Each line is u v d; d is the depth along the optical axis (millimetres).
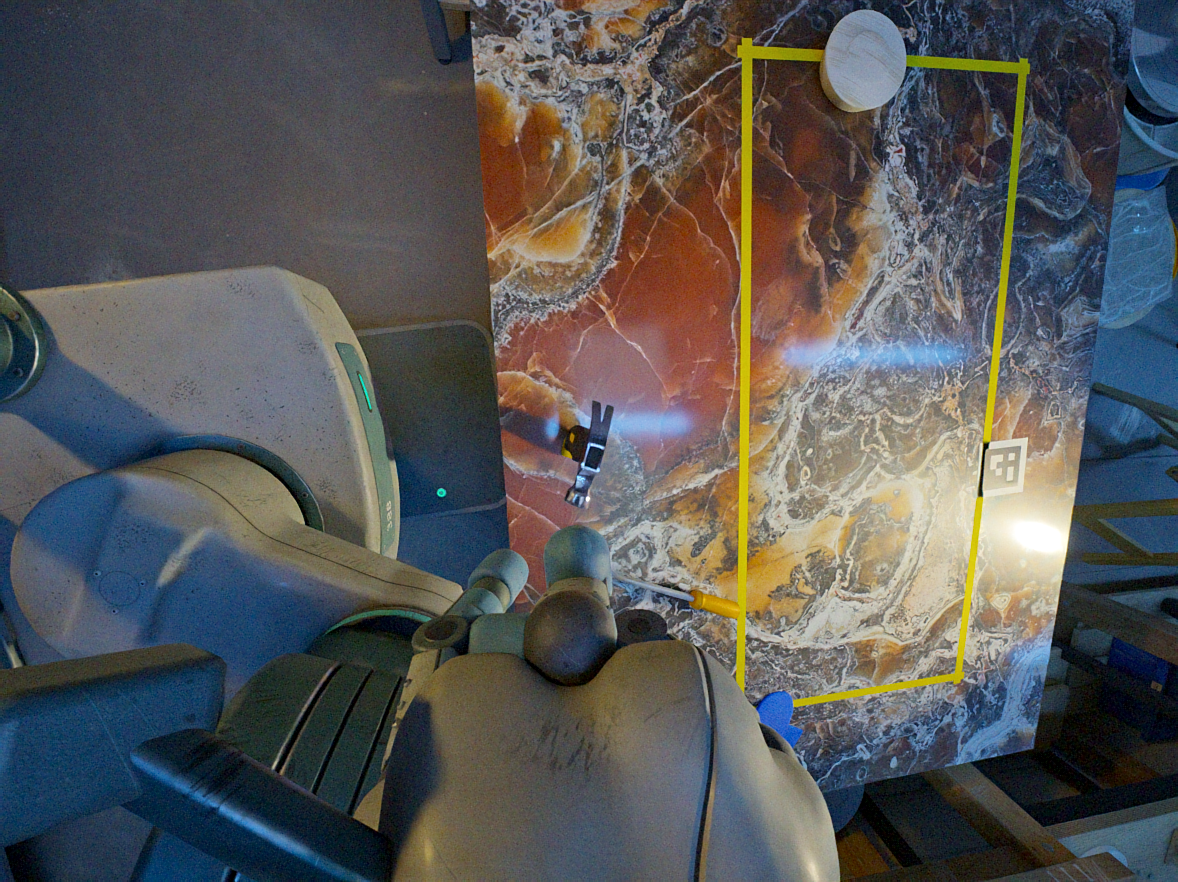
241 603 259
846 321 559
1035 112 549
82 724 54
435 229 1157
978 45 525
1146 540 1672
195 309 300
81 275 1063
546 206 489
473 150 1139
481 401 997
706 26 481
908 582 637
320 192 1107
